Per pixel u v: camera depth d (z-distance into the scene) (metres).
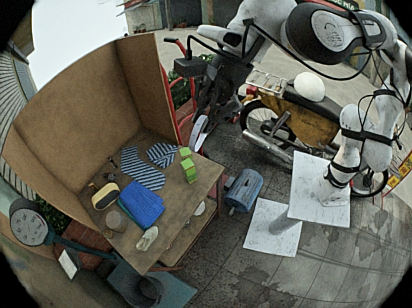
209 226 1.212
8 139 0.150
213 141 1.765
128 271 0.884
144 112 0.756
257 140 1.352
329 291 0.659
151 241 0.498
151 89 0.591
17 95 1.158
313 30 0.122
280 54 3.844
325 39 0.122
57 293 0.226
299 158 0.698
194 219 0.971
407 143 1.585
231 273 0.956
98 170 0.706
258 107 1.309
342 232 1.004
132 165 0.722
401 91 0.155
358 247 0.842
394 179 0.839
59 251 0.550
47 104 0.345
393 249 0.556
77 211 0.445
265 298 0.780
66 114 0.447
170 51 4.131
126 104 0.718
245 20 0.191
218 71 0.261
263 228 1.158
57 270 0.414
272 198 1.328
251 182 1.185
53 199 0.307
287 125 1.264
